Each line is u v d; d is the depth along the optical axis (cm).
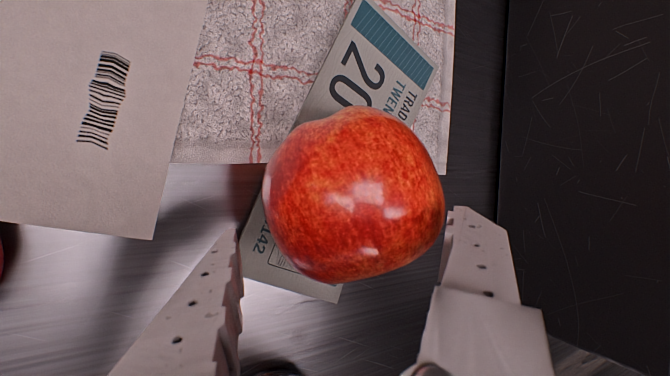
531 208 23.5
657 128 17.9
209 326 6.8
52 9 11.6
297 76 16.6
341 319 19.3
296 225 11.5
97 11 12.3
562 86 21.8
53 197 11.1
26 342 12.2
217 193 15.3
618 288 19.3
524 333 5.2
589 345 20.6
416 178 11.2
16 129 10.9
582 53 20.9
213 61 14.5
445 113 22.2
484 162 25.3
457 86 23.2
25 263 12.0
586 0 20.7
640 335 18.5
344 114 12.1
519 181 24.2
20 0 11.2
